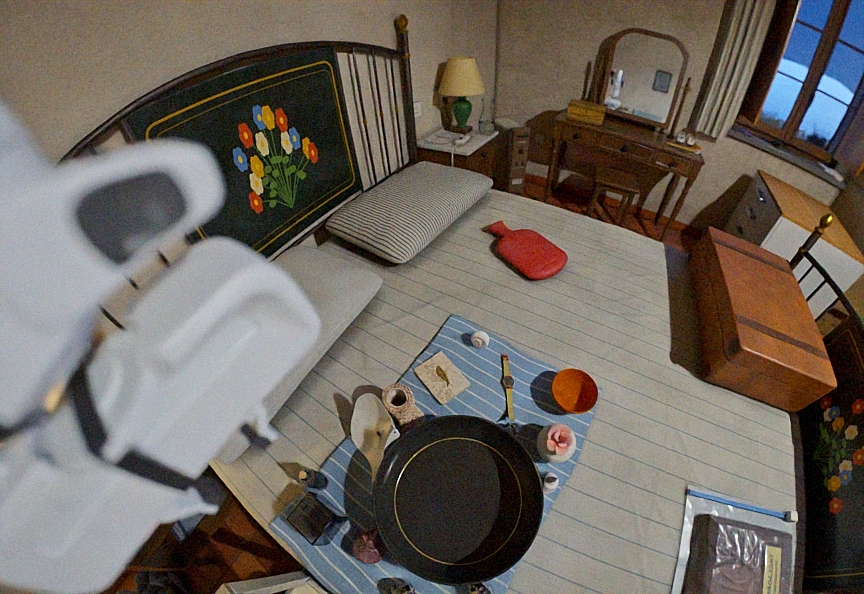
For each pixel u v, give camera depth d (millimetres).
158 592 636
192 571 753
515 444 574
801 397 527
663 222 2197
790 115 1220
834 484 371
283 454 630
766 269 752
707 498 487
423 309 923
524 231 1098
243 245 909
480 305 928
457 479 584
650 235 2114
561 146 2229
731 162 1578
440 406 710
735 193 1688
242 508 966
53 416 62
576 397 697
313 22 788
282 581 556
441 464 607
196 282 97
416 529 515
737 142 1468
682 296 922
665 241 2063
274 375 141
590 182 2358
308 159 1011
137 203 55
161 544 652
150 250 62
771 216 1108
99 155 52
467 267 1048
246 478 582
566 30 1623
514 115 2300
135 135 484
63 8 218
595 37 1562
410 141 1521
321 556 477
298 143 943
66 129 352
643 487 543
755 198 1356
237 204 833
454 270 1039
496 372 767
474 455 618
